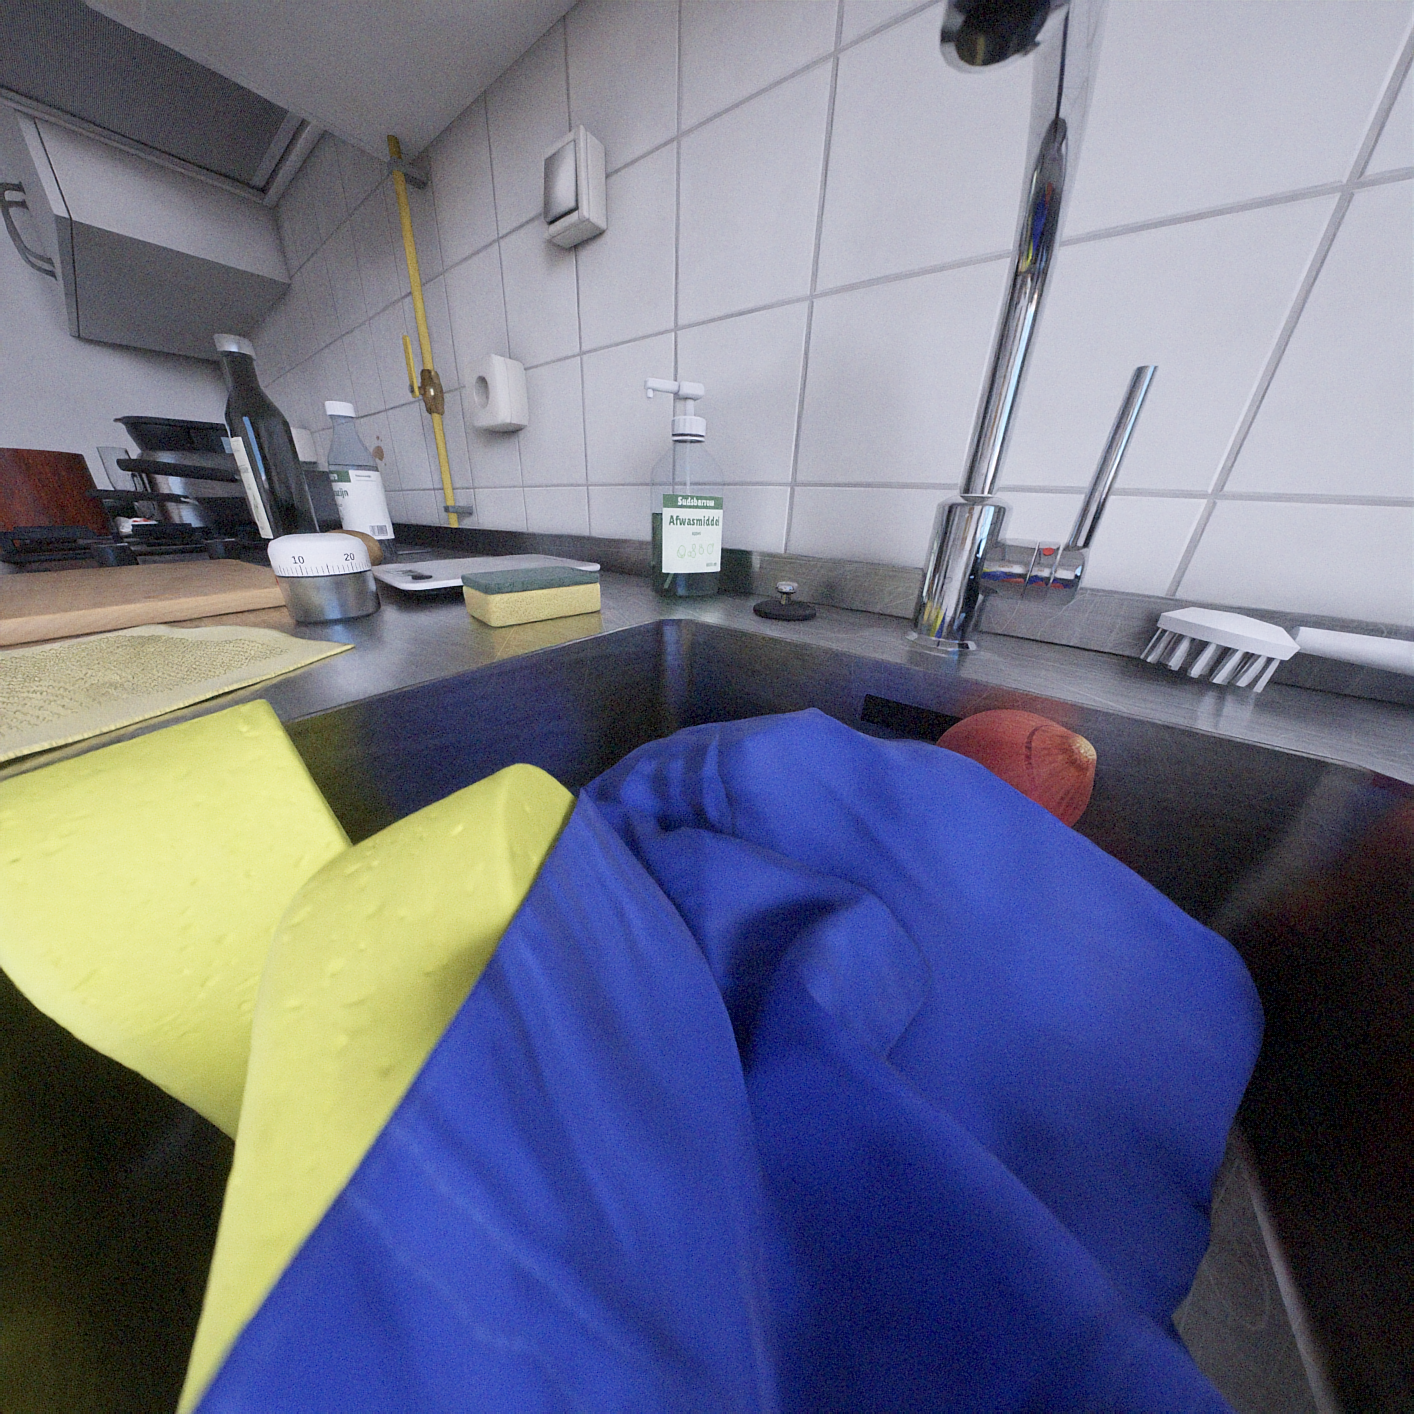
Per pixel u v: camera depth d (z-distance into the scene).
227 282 0.881
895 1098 0.083
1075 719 0.221
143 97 0.595
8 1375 0.066
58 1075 0.115
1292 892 0.185
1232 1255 0.143
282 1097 0.069
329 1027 0.074
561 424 0.562
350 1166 0.062
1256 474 0.245
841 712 0.299
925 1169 0.076
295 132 0.676
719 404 0.430
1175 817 0.207
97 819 0.090
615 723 0.339
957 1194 0.071
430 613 0.346
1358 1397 0.112
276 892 0.105
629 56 0.367
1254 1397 0.117
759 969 0.141
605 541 0.568
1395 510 0.220
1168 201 0.231
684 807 0.208
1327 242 0.205
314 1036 0.074
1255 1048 0.119
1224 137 0.212
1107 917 0.138
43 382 1.138
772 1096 0.108
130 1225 0.108
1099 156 0.239
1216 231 0.225
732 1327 0.061
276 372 1.103
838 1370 0.072
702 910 0.155
